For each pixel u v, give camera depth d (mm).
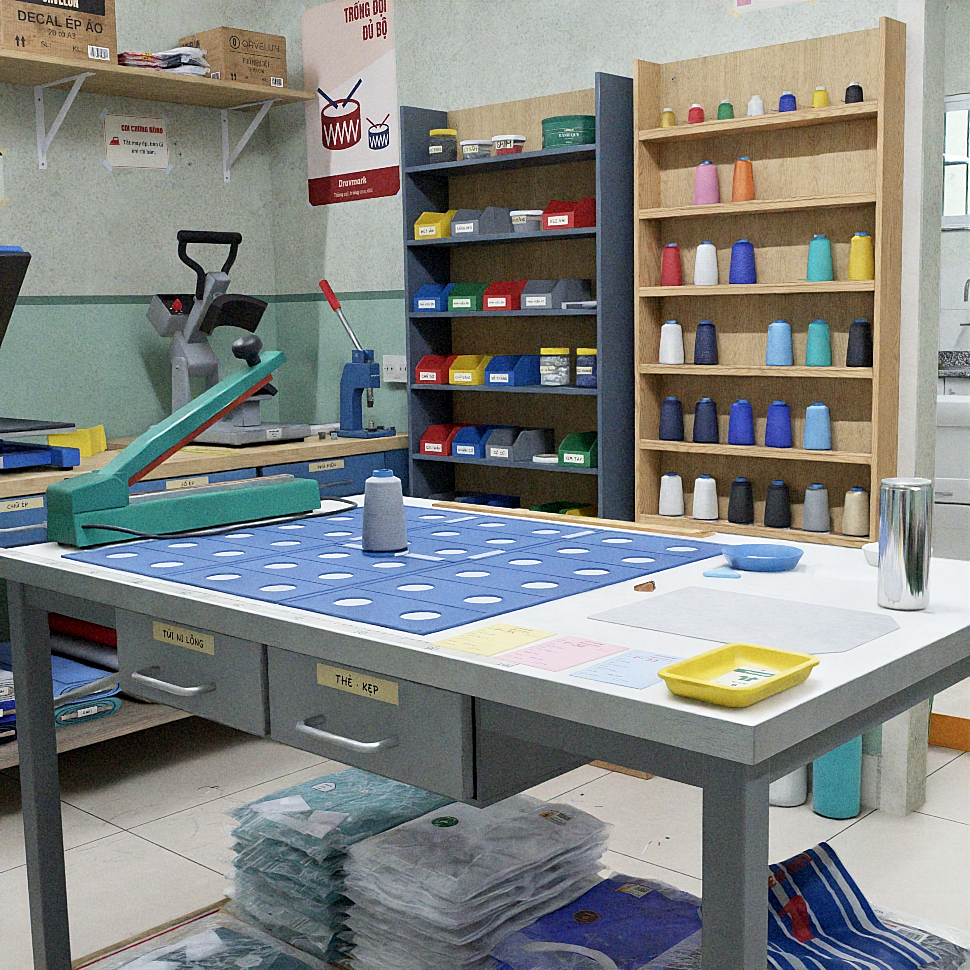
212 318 3424
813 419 2829
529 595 1441
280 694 1384
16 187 3470
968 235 5821
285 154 4026
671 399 3091
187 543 1830
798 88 2836
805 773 2927
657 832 2802
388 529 1677
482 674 1169
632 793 3032
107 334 3705
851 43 2743
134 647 1570
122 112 3687
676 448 3047
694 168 3035
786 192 2883
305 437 3516
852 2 2741
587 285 3264
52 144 3537
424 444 3507
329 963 1892
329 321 3971
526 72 3352
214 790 3099
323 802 2045
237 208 4004
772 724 1004
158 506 1881
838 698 1083
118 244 3710
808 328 2883
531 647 1225
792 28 2840
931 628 1270
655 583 1506
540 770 1282
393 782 2136
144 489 3028
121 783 3156
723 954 1045
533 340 3422
